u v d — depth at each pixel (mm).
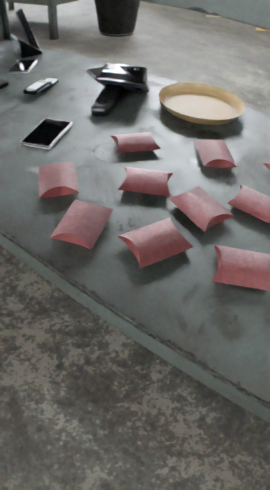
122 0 1781
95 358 633
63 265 540
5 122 835
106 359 633
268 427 551
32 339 650
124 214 621
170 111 854
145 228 577
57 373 608
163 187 647
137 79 878
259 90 1514
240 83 1552
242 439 538
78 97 936
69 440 528
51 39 1933
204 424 557
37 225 594
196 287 524
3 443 513
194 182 693
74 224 568
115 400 581
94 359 632
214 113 892
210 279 535
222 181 701
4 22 1317
